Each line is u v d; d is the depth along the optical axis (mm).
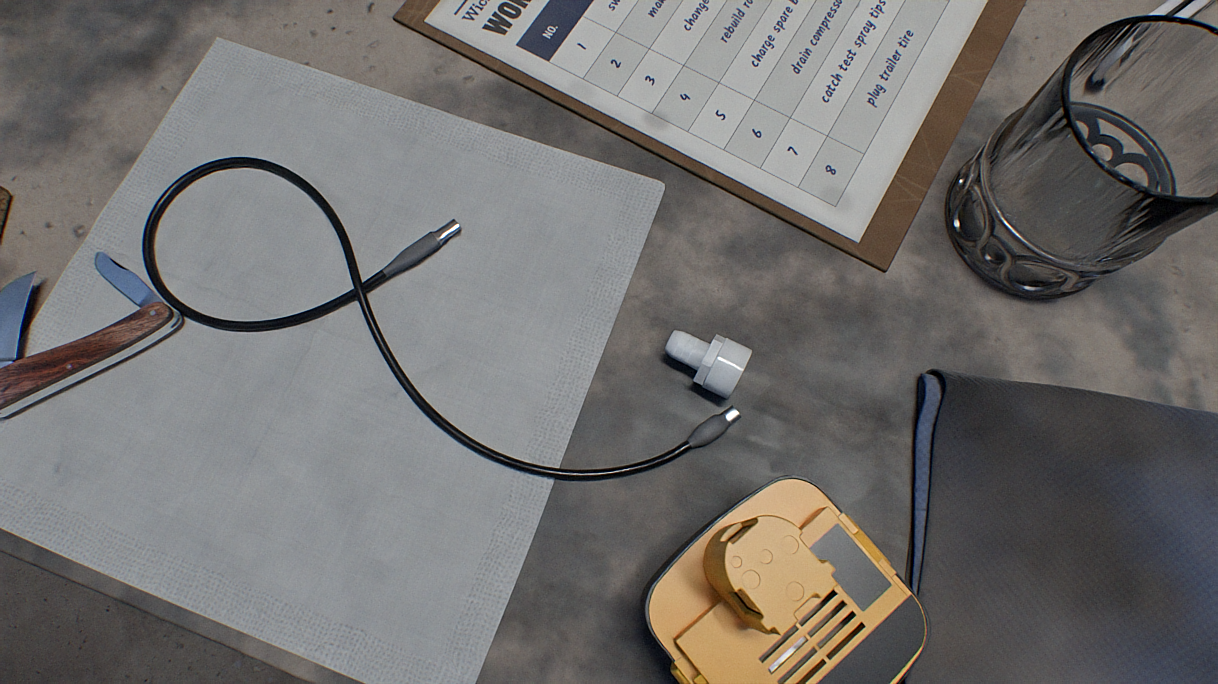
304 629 319
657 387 352
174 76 403
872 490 338
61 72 404
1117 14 416
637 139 389
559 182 382
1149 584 321
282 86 400
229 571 325
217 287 365
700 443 336
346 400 348
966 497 330
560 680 314
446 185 382
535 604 323
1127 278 369
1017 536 326
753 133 388
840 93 396
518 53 403
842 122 391
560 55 403
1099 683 309
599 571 327
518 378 351
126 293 357
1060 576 321
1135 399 343
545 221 376
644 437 345
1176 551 325
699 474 340
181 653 1148
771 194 378
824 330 361
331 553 328
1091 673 310
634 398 350
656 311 363
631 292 366
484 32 407
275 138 390
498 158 387
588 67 400
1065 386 346
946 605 316
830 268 370
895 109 393
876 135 388
